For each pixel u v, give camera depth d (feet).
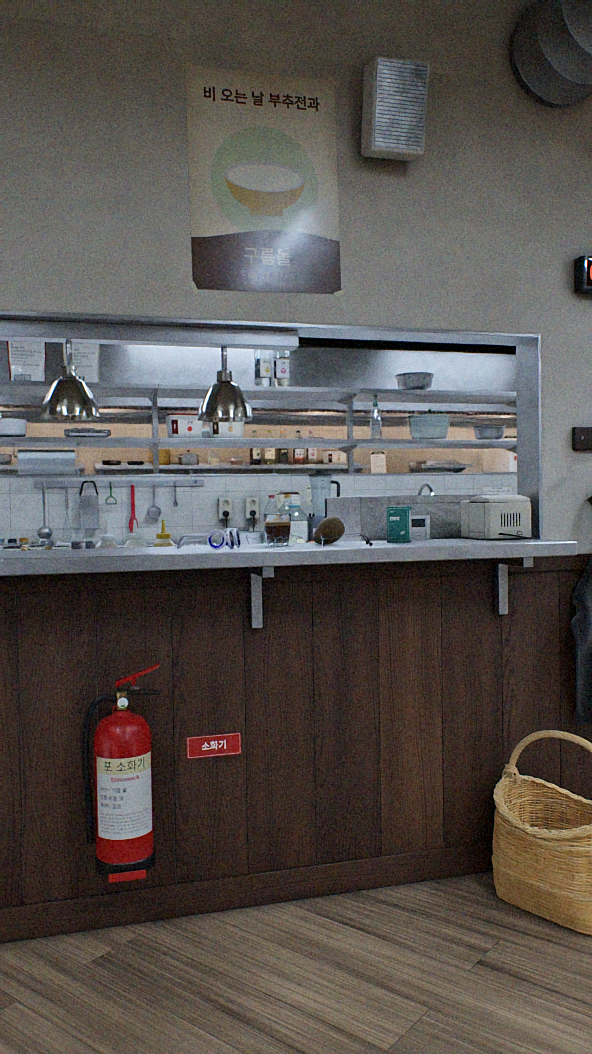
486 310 8.027
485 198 8.001
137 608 7.205
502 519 8.036
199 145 7.258
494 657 8.133
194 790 7.370
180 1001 6.095
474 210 7.973
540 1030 5.696
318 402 22.195
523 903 7.357
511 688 8.189
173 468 23.173
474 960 6.578
